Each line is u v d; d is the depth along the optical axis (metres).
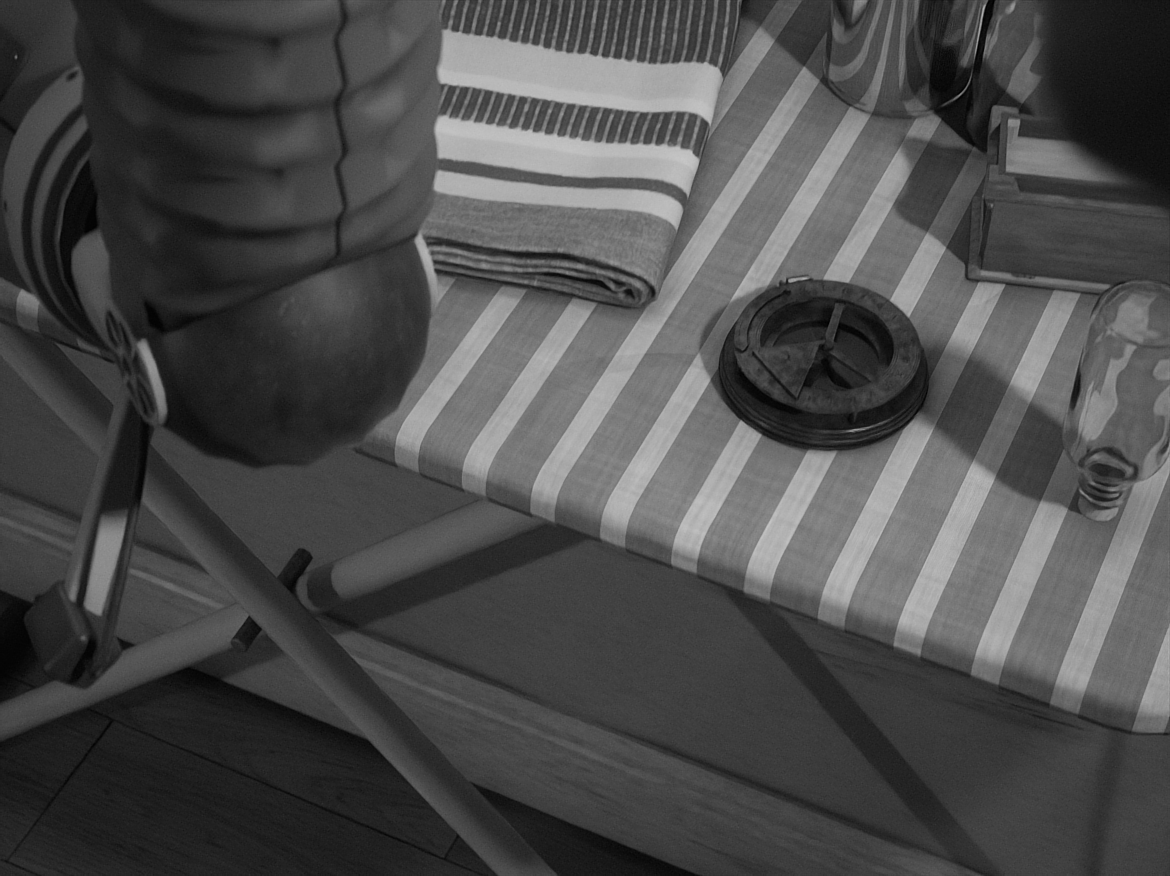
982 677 0.819
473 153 0.985
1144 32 0.160
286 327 0.546
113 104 0.488
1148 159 0.174
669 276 0.944
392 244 0.550
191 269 0.514
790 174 0.991
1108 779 1.486
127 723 1.856
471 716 1.756
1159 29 0.158
